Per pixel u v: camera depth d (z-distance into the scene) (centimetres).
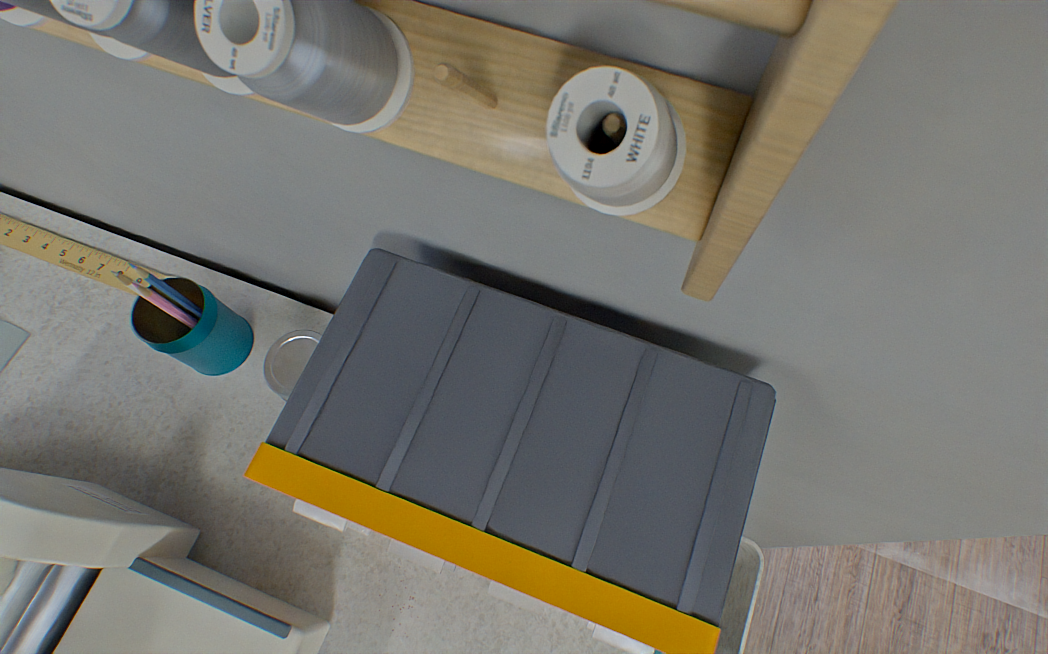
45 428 59.7
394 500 32.3
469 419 34.0
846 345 32.1
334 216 42.2
